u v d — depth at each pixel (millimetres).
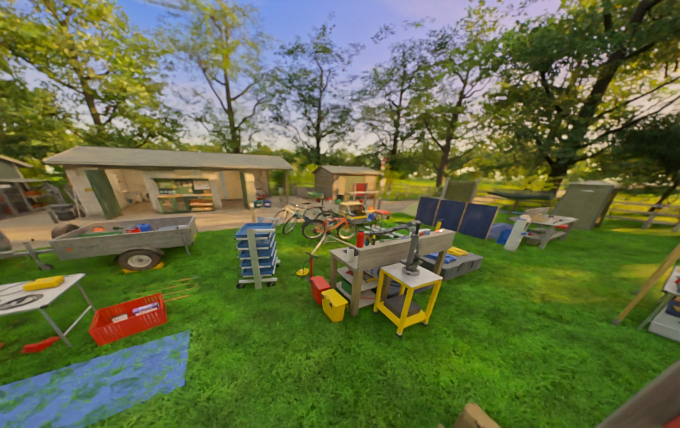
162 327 2051
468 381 1567
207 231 5237
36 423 1264
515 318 2244
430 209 5965
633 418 758
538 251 4251
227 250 4048
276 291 2644
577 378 1587
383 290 2353
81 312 2208
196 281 2903
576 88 11210
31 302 1585
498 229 5723
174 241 3344
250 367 1641
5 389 1453
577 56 7554
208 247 4200
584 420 1325
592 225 5853
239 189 10695
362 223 6245
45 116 9158
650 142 7828
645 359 1739
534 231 4840
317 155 17203
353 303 2179
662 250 4414
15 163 7688
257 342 1855
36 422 1269
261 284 2733
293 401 1394
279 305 2407
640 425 746
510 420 1303
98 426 1237
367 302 2336
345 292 2524
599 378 1594
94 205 6681
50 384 1485
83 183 6365
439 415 1336
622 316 2111
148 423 1271
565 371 1650
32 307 1534
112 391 1447
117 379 1536
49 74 8509
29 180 7452
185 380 1539
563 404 1406
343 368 1642
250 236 2377
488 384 1508
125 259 3011
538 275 3204
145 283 2823
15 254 2929
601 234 5574
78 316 2155
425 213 6160
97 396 1419
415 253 1801
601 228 6197
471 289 2763
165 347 1819
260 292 2652
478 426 1054
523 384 1523
